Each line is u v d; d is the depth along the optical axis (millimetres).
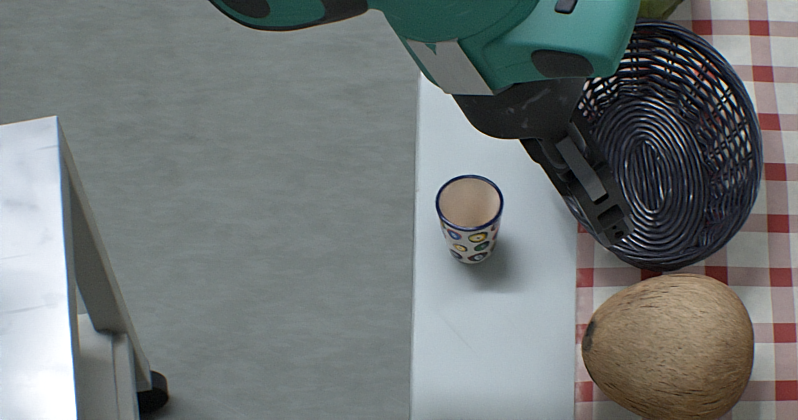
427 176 1395
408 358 2139
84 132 2350
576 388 1284
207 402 2116
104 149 2333
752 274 1329
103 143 2339
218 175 2301
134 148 2332
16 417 1473
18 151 1630
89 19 2462
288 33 2430
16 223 1584
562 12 898
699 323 1183
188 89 2383
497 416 1275
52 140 1635
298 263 2221
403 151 2310
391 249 2227
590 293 1327
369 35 2422
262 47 2418
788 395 1271
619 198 994
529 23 898
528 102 950
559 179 1015
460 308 1327
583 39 889
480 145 1409
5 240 1575
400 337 2155
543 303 1326
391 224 2247
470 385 1290
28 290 1544
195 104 2368
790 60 1442
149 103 2373
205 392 2123
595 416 1269
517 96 944
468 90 929
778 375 1280
